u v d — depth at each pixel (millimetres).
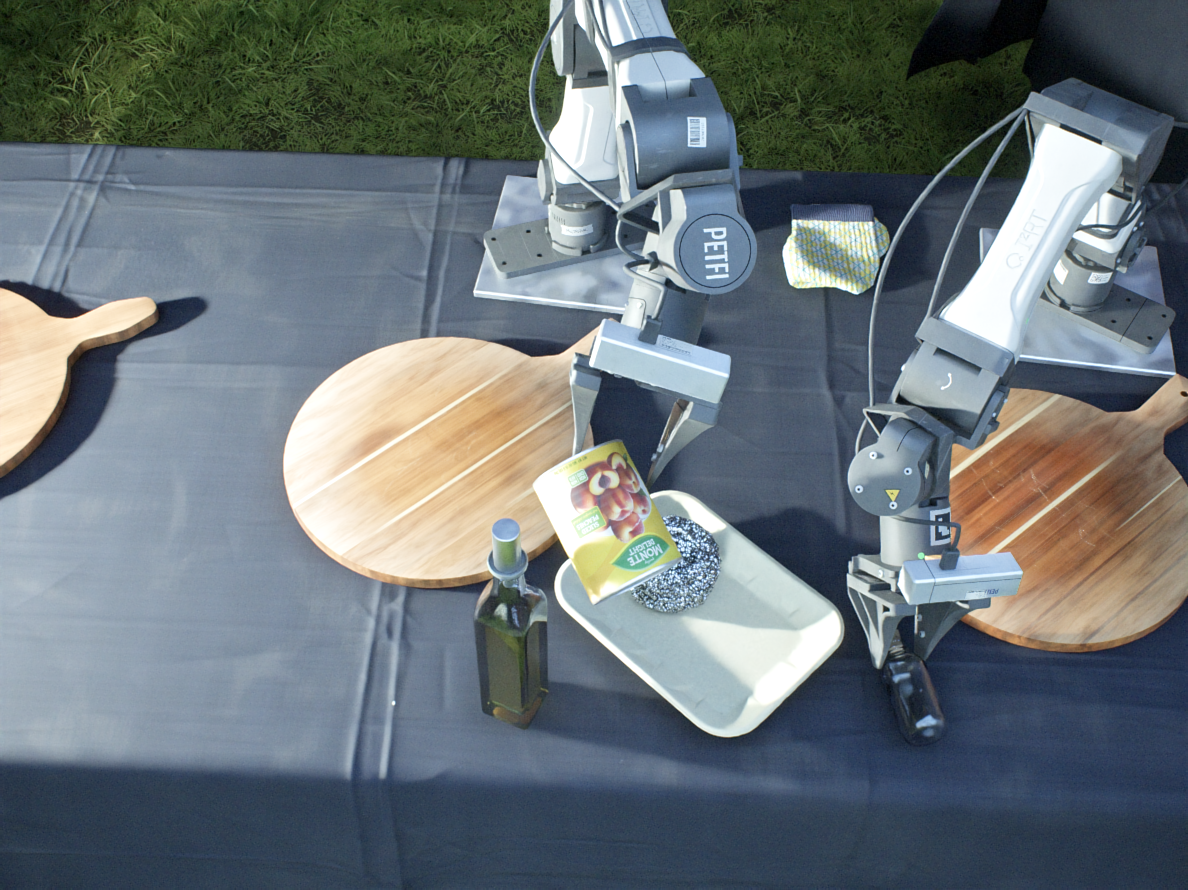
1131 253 1392
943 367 1112
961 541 1296
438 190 1617
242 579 1276
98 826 1229
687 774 1163
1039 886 1251
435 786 1162
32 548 1293
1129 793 1159
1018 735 1190
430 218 1587
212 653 1226
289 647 1232
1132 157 1072
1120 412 1400
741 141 2845
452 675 1217
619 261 1534
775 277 1537
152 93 2909
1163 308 1489
